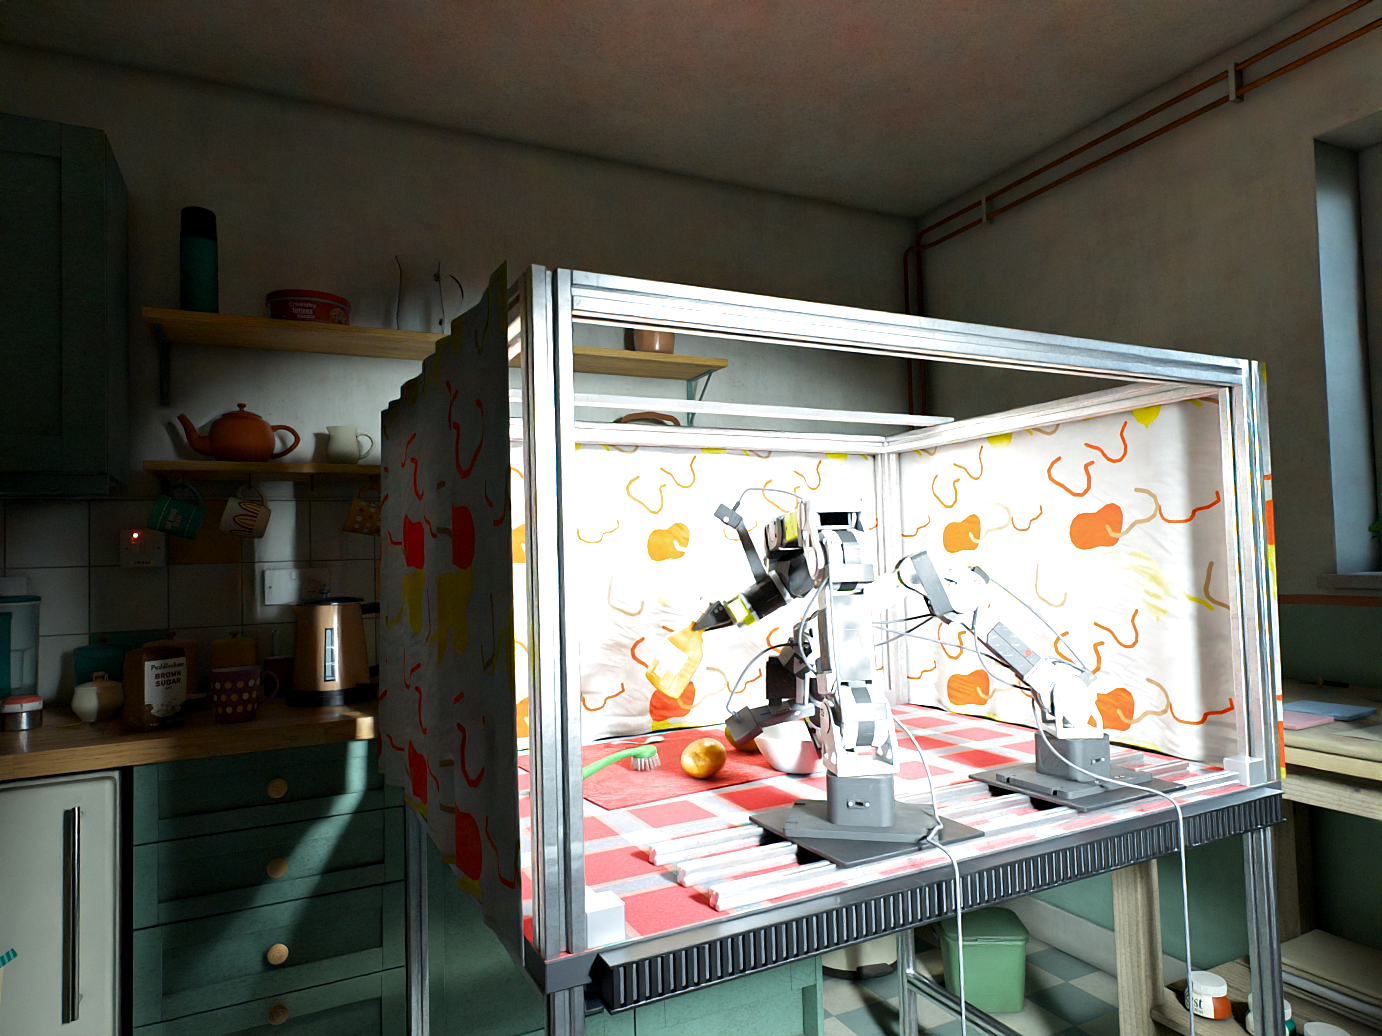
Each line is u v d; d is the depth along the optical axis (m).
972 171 2.743
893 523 2.070
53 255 1.714
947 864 1.002
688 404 1.607
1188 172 2.205
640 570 1.803
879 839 1.002
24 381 1.683
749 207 2.806
